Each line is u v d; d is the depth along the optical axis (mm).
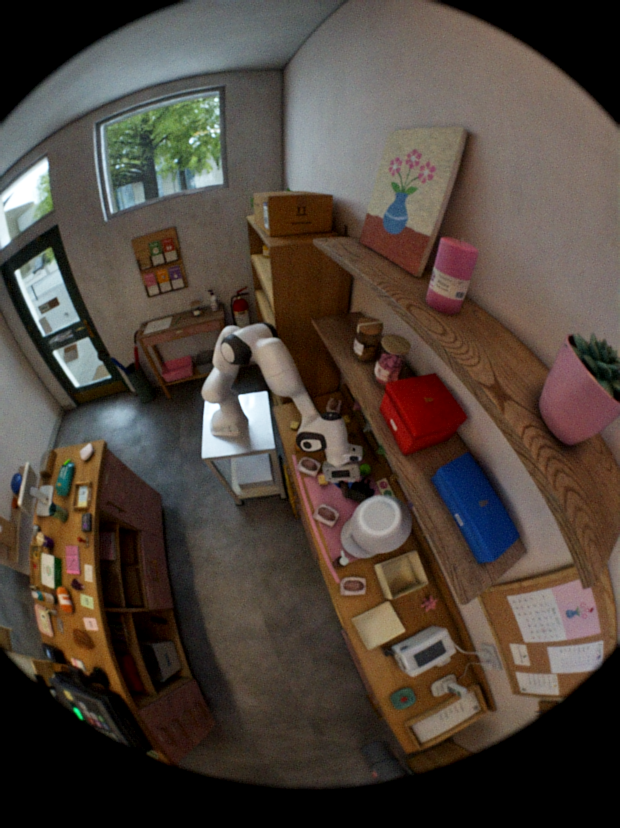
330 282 978
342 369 767
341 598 701
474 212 365
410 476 519
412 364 756
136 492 1326
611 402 120
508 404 254
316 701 676
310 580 1398
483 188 312
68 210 1015
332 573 775
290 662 935
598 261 155
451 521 435
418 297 440
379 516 622
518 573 353
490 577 326
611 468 158
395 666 464
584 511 136
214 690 673
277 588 1349
